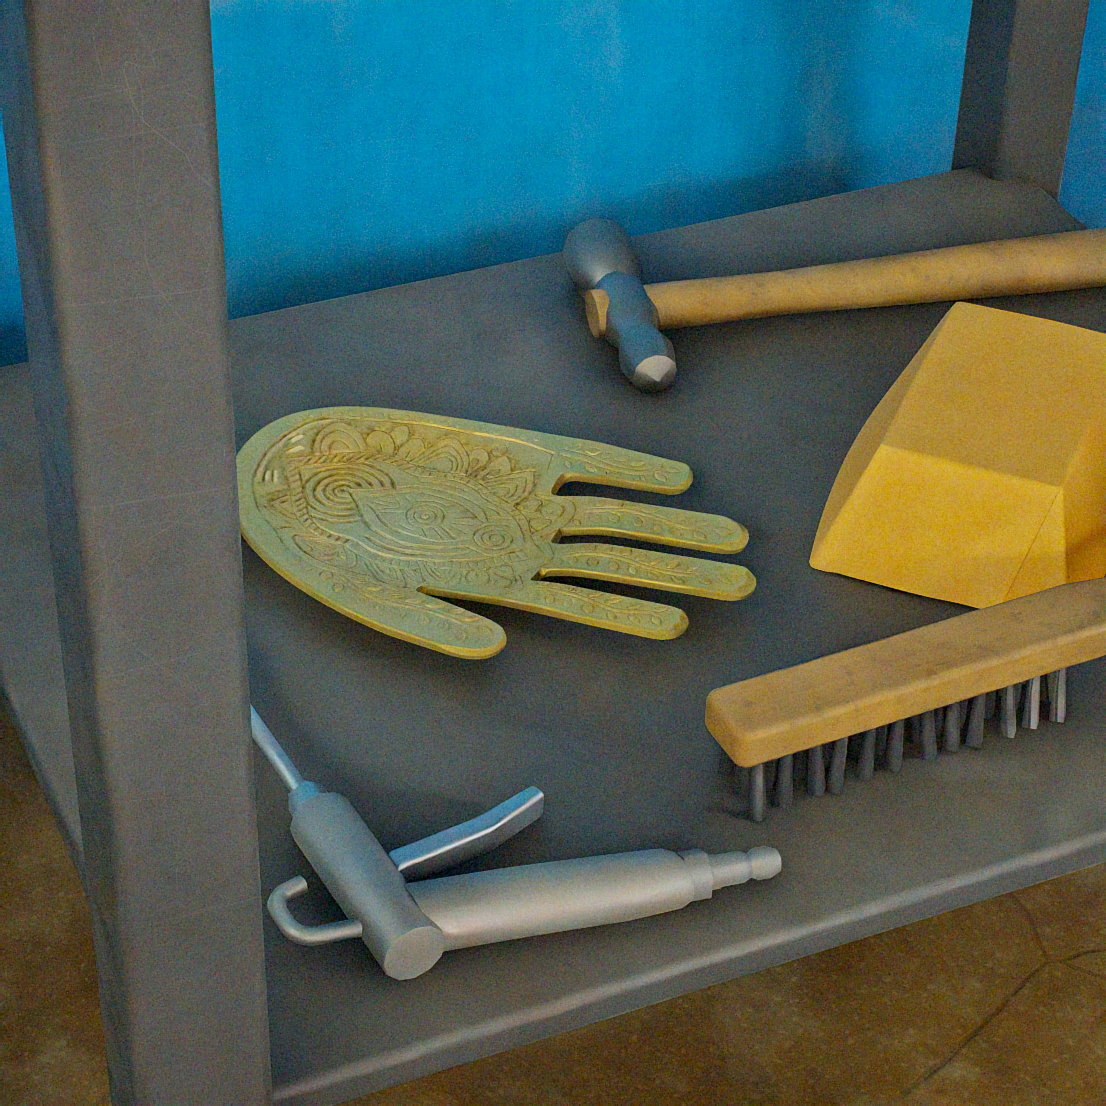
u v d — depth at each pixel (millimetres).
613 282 1133
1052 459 1000
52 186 577
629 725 941
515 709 946
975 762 930
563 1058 1129
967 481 995
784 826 902
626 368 1104
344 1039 820
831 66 1308
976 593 996
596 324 1130
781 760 898
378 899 839
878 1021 1151
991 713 945
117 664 658
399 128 1226
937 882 882
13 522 1027
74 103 567
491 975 843
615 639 979
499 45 1223
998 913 1205
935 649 916
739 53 1281
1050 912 1206
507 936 847
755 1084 1120
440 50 1212
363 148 1224
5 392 1098
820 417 1098
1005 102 1236
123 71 567
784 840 896
